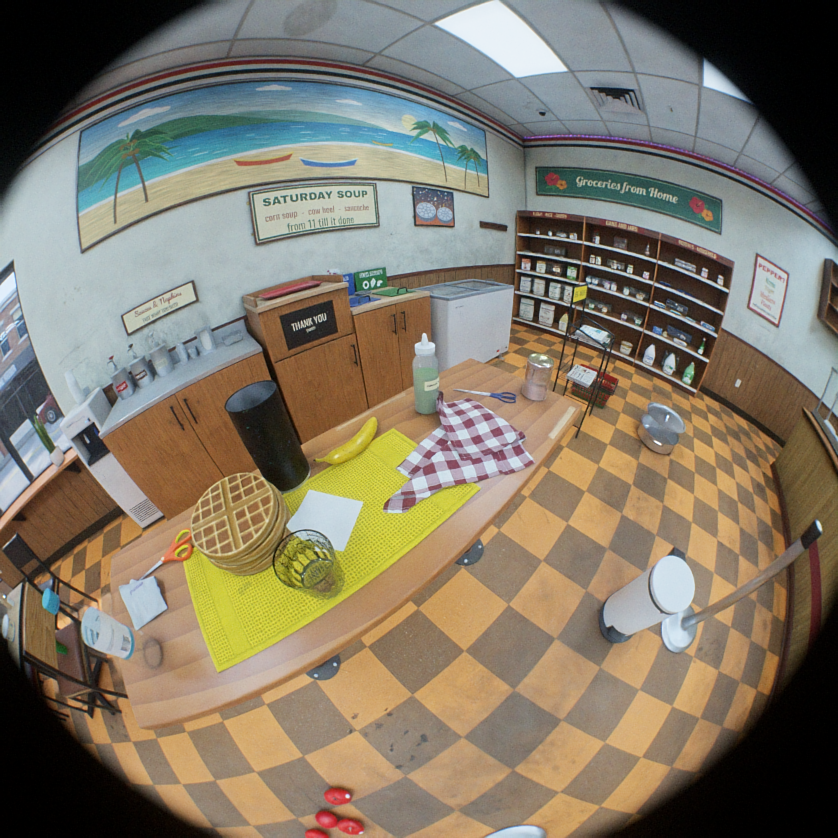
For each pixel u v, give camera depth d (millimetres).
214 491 385
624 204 1986
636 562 982
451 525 411
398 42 544
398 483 487
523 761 333
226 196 1091
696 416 1870
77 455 820
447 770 359
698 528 972
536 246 3414
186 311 1311
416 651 855
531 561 1152
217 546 298
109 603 672
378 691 700
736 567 602
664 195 1447
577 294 1454
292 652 243
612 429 1881
